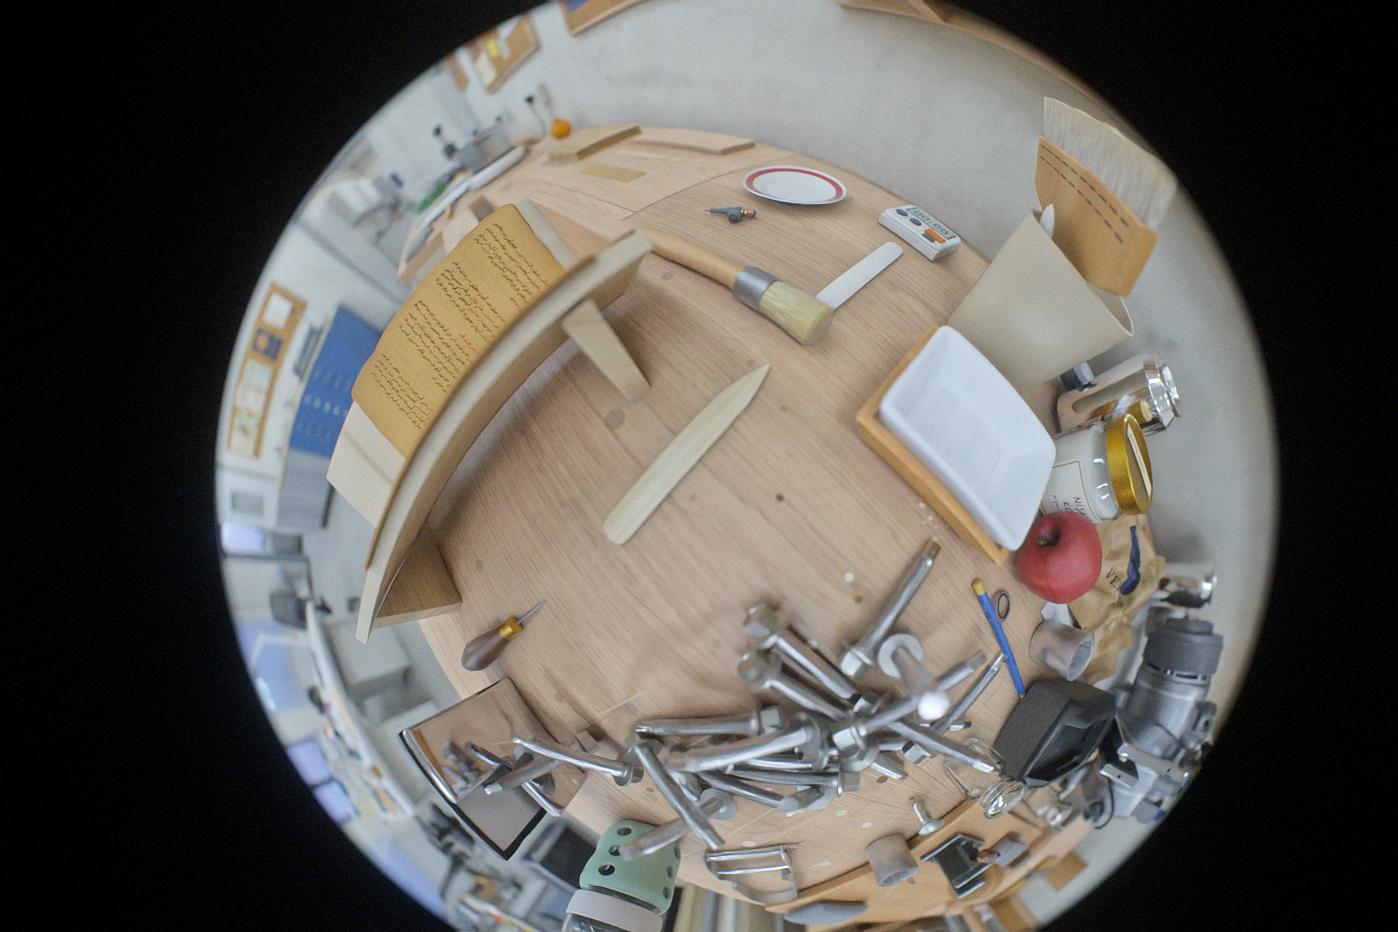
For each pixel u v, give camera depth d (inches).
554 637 6.22
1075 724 3.02
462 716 3.58
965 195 6.19
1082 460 4.46
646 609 6.34
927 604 6.25
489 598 6.34
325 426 33.22
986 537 5.06
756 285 6.38
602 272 3.41
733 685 6.07
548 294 3.17
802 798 3.54
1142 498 2.87
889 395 4.98
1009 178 3.90
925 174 6.60
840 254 7.74
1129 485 2.98
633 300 7.52
